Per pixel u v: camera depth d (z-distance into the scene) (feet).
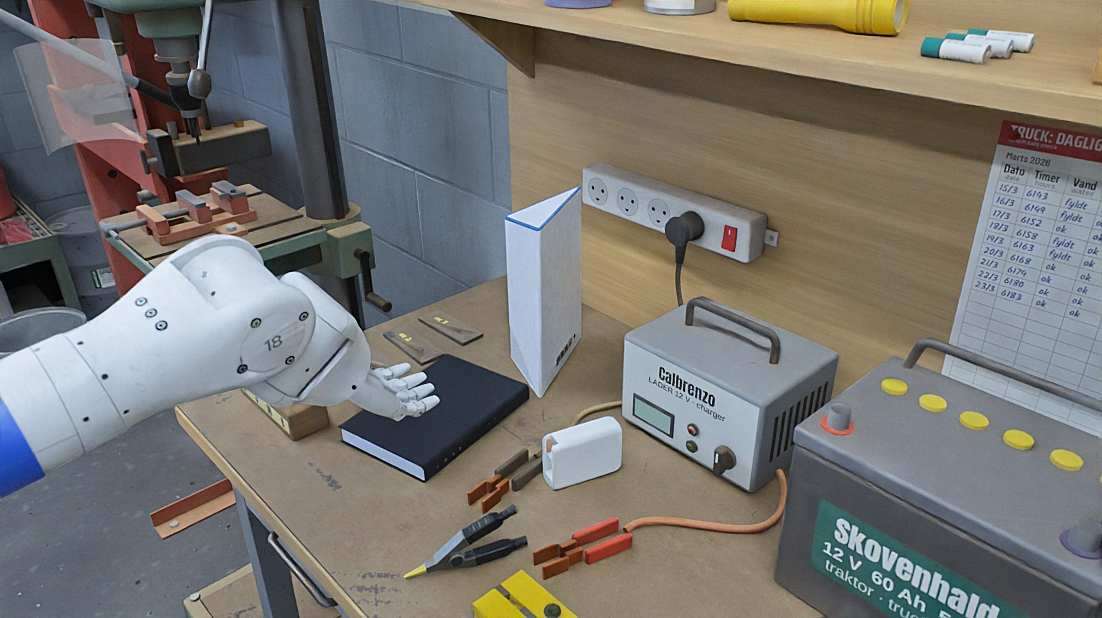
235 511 7.216
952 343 2.851
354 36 5.230
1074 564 1.889
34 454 1.734
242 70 6.677
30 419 1.716
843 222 3.012
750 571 2.678
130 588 6.475
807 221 3.123
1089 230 2.431
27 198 10.097
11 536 6.998
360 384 2.471
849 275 3.067
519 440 3.291
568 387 3.621
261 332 1.970
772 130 3.105
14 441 1.698
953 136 2.625
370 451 3.204
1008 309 2.675
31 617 6.252
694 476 3.091
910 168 2.762
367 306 6.431
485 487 2.994
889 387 2.488
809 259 3.173
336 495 3.015
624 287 4.019
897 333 3.001
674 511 2.925
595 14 2.848
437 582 2.647
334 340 2.250
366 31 5.105
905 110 2.710
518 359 3.725
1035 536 1.965
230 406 3.518
